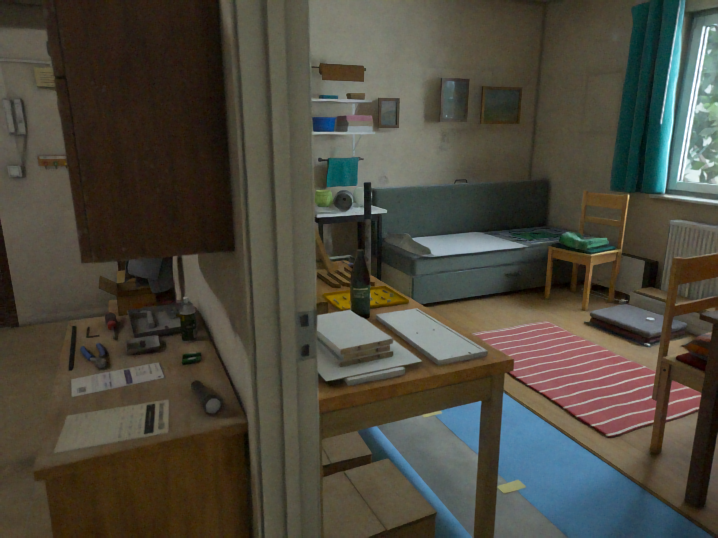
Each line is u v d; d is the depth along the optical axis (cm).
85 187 100.7
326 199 442.8
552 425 261.3
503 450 241.4
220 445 117.0
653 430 238.6
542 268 464.5
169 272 234.1
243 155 96.5
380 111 462.1
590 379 306.9
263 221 99.5
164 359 149.5
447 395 143.7
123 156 102.0
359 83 464.0
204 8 101.8
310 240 104.2
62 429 115.3
